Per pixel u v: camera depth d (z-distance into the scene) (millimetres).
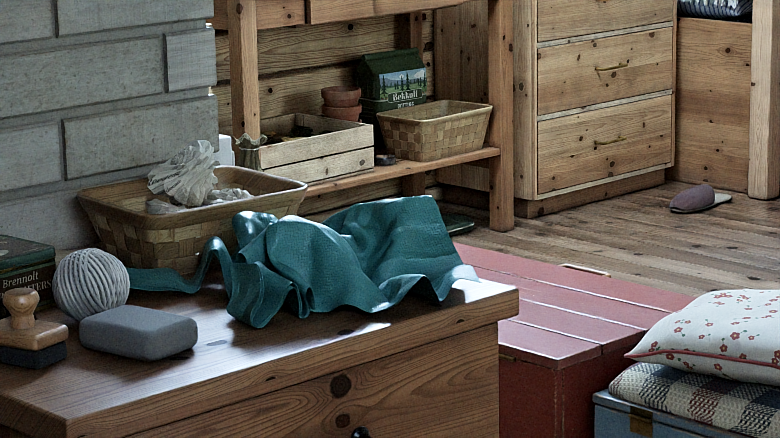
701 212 5283
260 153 4437
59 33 1849
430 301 1669
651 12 5444
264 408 1524
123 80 1914
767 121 5354
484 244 4967
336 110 4901
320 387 1565
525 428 2709
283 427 1543
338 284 1628
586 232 5077
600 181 5402
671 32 5526
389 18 5255
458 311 1655
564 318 2829
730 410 2492
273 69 4982
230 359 1511
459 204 5442
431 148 4877
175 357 1519
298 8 4456
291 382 1525
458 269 1678
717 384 2551
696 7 5637
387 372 1620
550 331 2770
